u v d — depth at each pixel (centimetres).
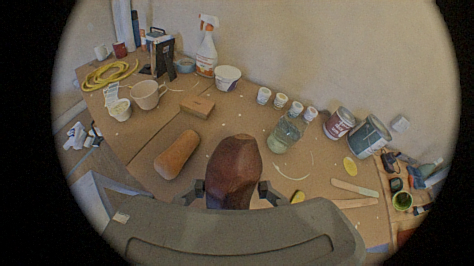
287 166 29.8
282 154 32.5
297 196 22.5
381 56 32.0
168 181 18.5
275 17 39.8
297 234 5.2
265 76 56.7
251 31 46.0
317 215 6.7
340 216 5.8
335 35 36.1
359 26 30.3
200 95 41.1
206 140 29.3
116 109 21.2
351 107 49.9
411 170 34.8
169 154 18.8
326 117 53.9
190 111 33.0
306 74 49.5
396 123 39.9
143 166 18.1
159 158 17.2
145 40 50.3
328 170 31.2
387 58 31.0
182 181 19.7
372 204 21.9
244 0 38.7
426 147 37.2
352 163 34.9
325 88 49.9
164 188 17.0
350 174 30.9
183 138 23.0
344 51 38.0
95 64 31.4
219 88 46.1
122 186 28.0
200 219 5.9
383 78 35.9
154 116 28.4
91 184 12.5
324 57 42.5
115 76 31.2
